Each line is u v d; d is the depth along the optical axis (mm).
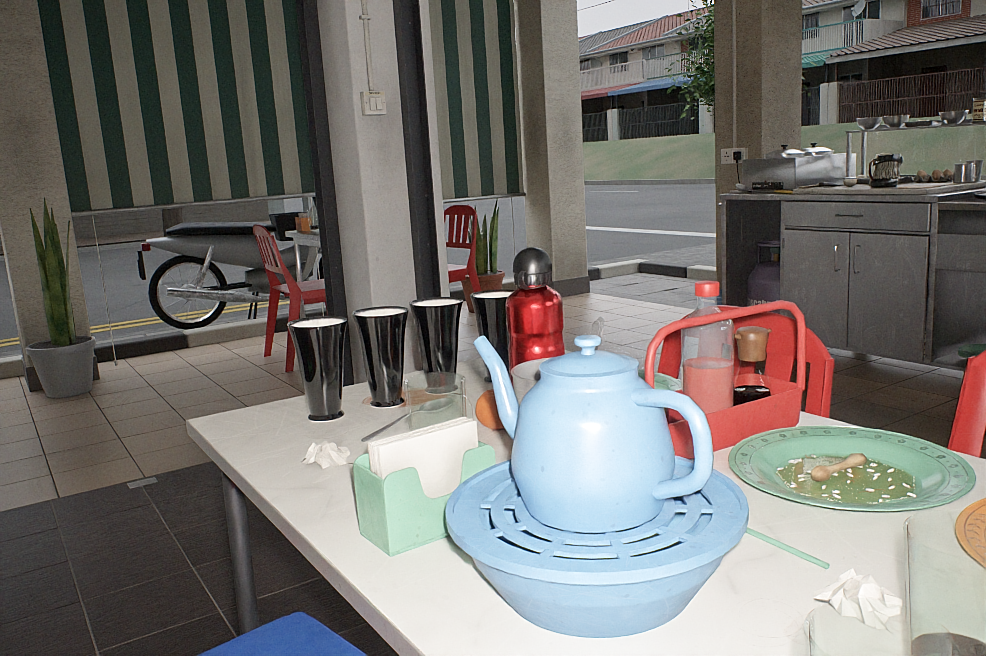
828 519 821
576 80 6355
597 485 629
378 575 765
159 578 2360
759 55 4549
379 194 3166
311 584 2275
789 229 4070
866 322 3783
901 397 3566
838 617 652
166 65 5040
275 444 1150
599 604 605
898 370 3975
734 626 649
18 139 4402
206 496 2945
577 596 603
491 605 702
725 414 1010
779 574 723
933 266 3492
